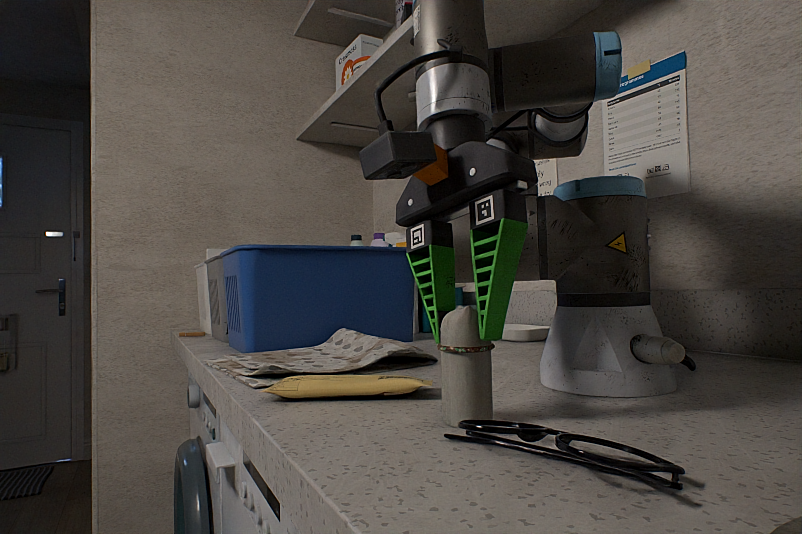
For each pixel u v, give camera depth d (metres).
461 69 0.400
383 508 0.235
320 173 1.640
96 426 1.315
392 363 0.665
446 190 0.392
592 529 0.210
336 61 1.634
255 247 0.807
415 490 0.255
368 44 1.492
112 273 1.349
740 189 0.676
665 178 0.768
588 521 0.217
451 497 0.246
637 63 0.813
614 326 0.463
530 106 0.503
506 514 0.226
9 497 2.514
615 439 0.329
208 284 1.171
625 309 0.468
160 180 1.415
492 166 0.354
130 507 1.343
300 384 0.464
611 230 0.472
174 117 1.440
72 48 2.652
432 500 0.243
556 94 0.483
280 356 0.728
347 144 1.674
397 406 0.436
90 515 2.304
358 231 1.694
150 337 1.385
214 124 1.491
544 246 0.489
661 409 0.402
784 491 0.242
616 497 0.241
